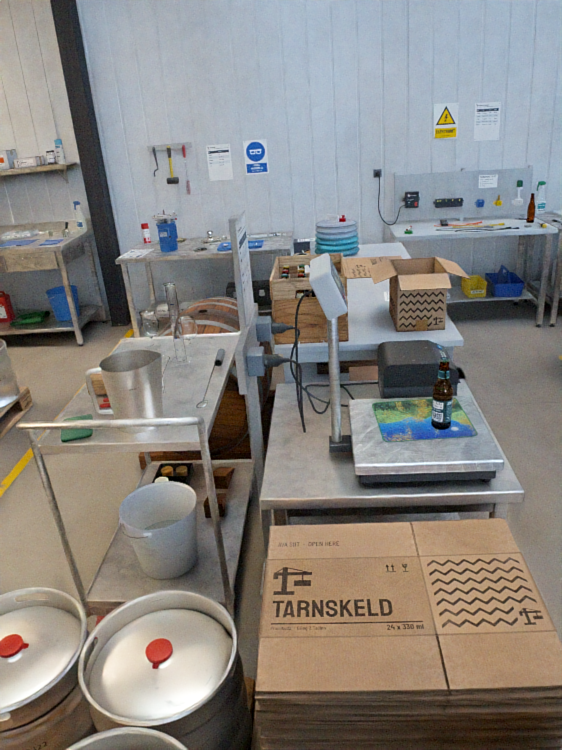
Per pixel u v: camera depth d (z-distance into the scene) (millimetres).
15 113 4731
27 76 4598
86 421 1555
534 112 4461
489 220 4557
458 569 1373
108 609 1963
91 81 4588
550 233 4127
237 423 2827
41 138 4809
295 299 2198
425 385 1966
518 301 4983
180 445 1643
